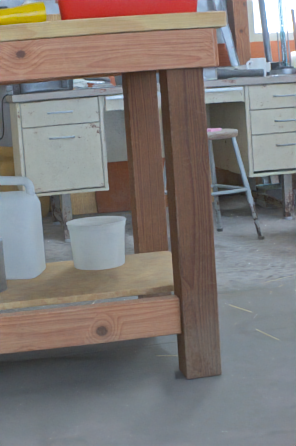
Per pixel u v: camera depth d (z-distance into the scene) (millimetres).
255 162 4539
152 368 2389
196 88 2190
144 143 2753
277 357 2397
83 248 2580
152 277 2432
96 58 2101
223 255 3842
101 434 1949
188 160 2207
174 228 2250
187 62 2140
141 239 2787
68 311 2220
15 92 4512
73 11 2135
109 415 2062
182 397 2149
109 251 2580
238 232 4379
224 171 5747
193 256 2238
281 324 2714
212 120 5143
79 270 2595
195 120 2199
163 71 2200
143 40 2115
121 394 2202
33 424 2033
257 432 1892
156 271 2506
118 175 5407
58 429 1994
